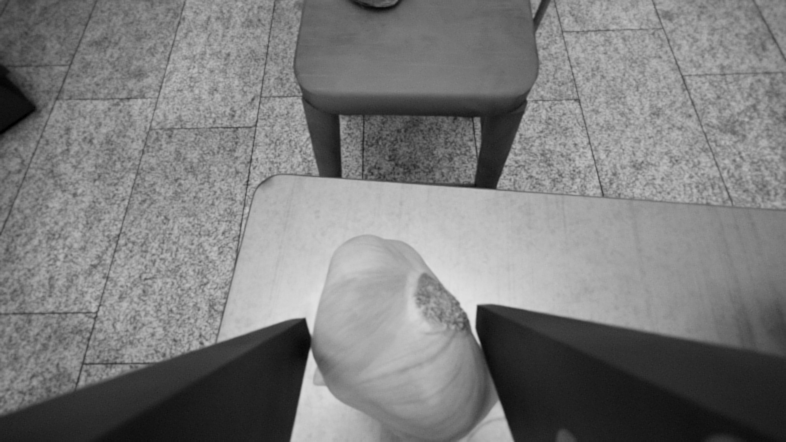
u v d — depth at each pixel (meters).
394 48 0.412
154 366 0.057
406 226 0.247
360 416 0.206
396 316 0.093
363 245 0.102
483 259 0.237
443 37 0.416
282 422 0.079
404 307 0.095
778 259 0.232
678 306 0.223
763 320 0.219
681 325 0.219
